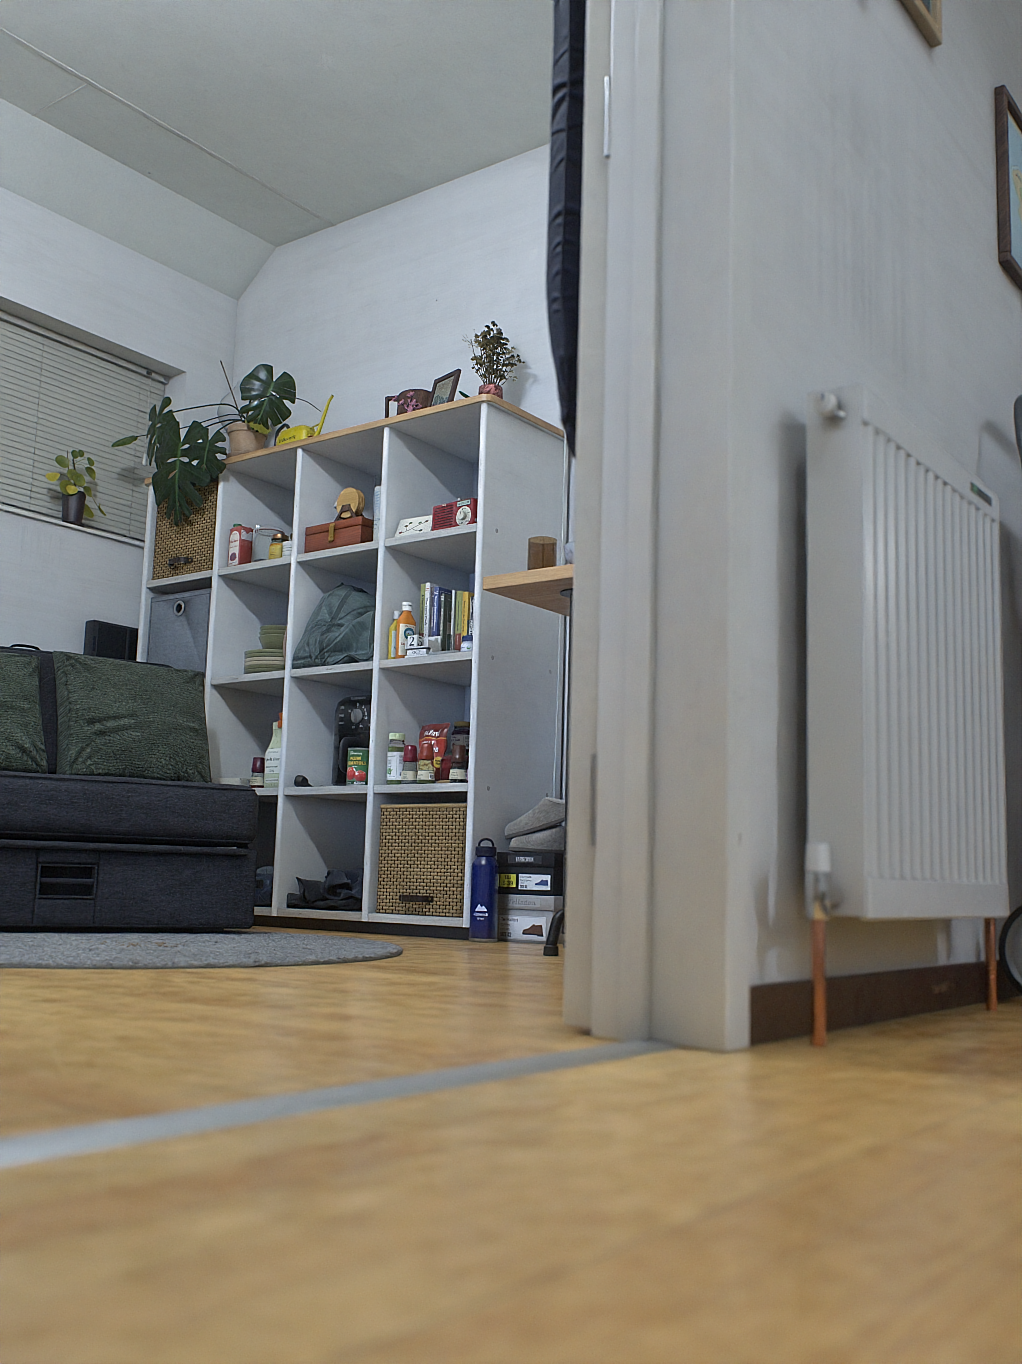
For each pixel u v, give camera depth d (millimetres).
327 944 2827
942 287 2032
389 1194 672
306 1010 1553
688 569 1373
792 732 1488
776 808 1442
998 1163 793
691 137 1444
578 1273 547
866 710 1423
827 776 1427
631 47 1512
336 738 3874
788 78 1596
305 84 3830
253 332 4851
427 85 3817
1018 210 2390
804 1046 1345
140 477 4648
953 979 1832
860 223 1763
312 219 4621
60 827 2957
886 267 1834
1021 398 2115
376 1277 533
